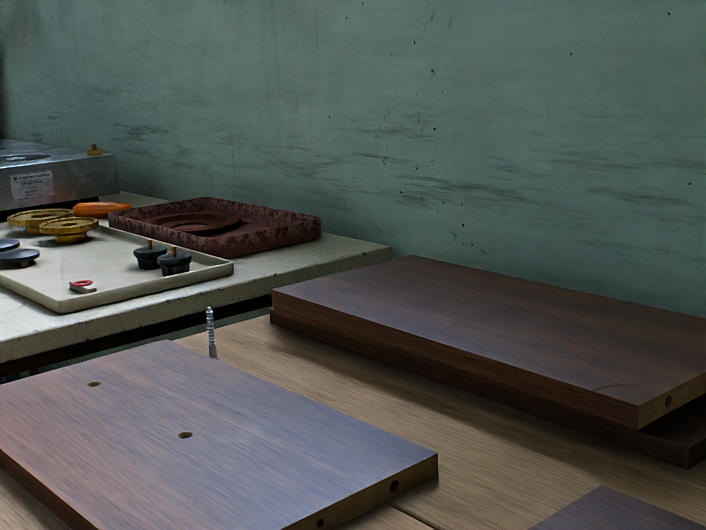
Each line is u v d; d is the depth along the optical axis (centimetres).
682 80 81.8
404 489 54.7
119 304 91.9
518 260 101.1
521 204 99.1
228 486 53.1
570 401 58.7
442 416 65.8
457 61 102.2
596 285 93.6
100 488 53.6
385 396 70.0
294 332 86.8
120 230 122.9
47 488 54.0
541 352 64.6
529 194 98.0
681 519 47.5
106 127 175.2
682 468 56.4
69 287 98.0
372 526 51.1
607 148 89.3
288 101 128.3
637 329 68.8
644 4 83.2
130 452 58.3
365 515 52.3
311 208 129.0
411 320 73.3
